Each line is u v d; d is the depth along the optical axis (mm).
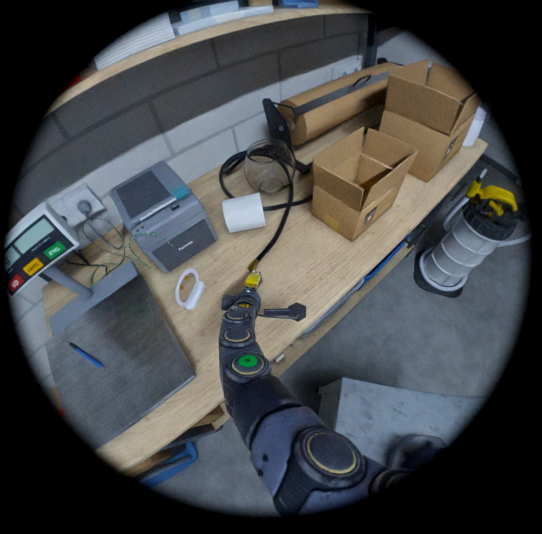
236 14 394
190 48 584
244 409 176
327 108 718
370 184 688
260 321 524
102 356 457
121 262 662
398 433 496
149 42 328
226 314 327
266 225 683
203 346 506
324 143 886
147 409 393
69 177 596
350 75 778
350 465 119
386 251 589
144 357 449
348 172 670
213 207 751
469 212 993
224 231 688
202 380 466
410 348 1242
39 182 543
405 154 548
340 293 540
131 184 594
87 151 589
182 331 531
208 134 804
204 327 531
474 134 759
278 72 809
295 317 374
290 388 1209
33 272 403
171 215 519
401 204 672
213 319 539
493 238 938
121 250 694
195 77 651
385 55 965
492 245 988
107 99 540
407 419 510
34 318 757
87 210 617
